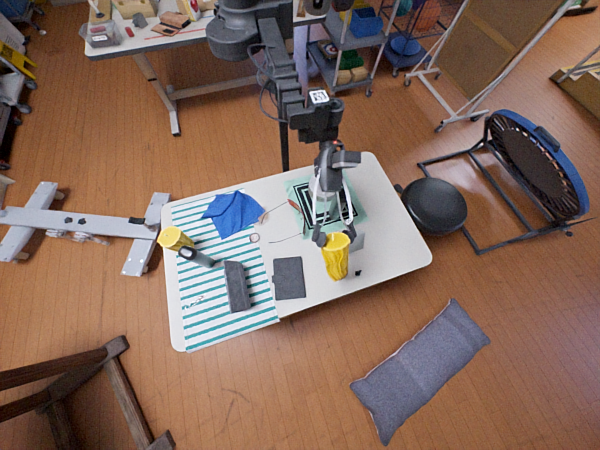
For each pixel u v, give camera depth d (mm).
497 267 1470
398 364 1158
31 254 1461
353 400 1169
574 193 1025
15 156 1788
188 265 718
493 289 1411
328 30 1697
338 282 703
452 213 1076
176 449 1078
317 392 1181
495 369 1233
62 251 1473
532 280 1438
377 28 1649
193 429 1110
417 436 1111
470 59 1709
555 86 2245
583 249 1530
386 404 1070
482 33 1580
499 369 1233
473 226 1590
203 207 804
